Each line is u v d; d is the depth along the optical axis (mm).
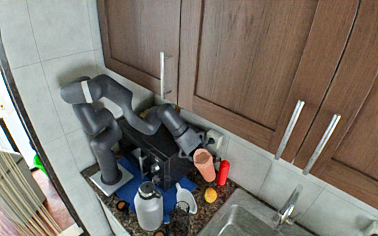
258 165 993
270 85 463
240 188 1124
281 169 908
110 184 1058
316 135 425
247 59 477
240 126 562
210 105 608
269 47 429
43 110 848
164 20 596
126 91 795
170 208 990
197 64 589
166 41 626
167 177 995
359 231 732
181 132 814
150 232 881
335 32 326
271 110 487
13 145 1888
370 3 265
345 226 776
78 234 1603
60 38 781
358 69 323
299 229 916
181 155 877
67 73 869
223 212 989
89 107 867
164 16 589
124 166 1204
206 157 918
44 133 892
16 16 617
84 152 1121
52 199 1886
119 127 1013
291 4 363
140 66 791
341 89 357
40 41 725
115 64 907
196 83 622
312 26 349
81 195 1230
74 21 795
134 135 1061
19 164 1517
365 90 327
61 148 995
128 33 759
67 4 742
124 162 1232
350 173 400
